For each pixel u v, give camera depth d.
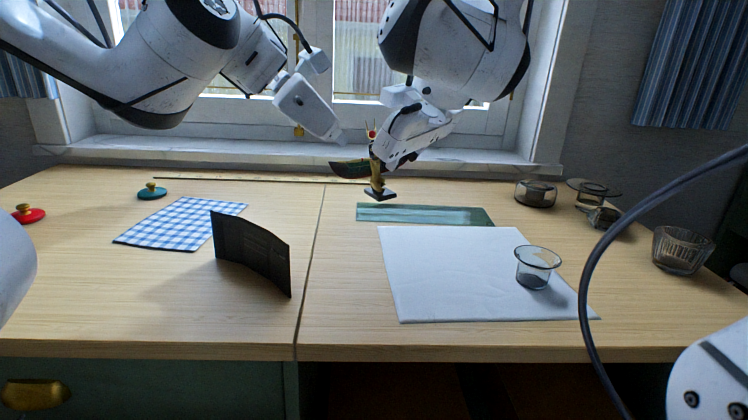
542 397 0.792
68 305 0.535
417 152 0.713
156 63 0.407
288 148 1.134
